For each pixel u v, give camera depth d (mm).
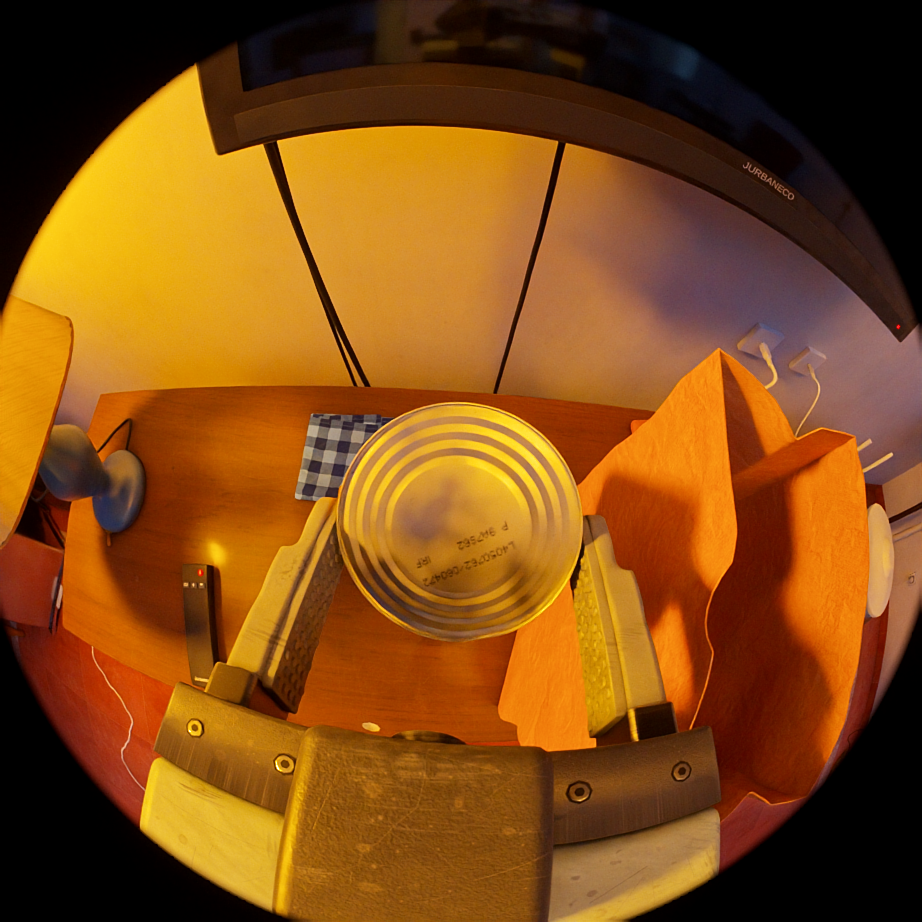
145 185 230
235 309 488
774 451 179
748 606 248
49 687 600
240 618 416
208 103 105
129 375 619
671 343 537
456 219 366
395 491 117
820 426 707
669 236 345
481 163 293
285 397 523
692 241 342
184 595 399
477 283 464
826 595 160
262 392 523
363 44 96
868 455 828
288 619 88
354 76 119
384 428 116
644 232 349
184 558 432
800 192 128
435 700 406
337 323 418
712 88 87
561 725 225
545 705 266
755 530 273
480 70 120
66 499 305
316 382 702
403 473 116
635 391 687
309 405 521
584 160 274
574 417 544
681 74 87
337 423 510
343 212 350
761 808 656
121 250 310
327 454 494
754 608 239
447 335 571
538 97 135
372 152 277
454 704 406
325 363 642
